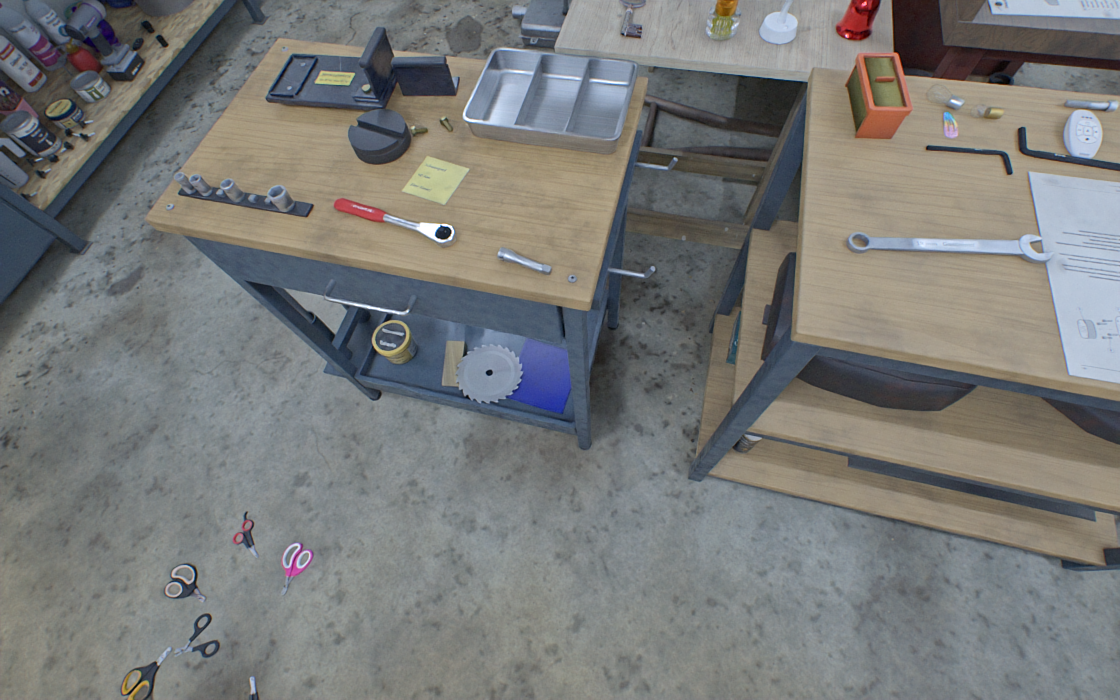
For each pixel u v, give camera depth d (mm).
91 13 1836
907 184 701
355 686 1222
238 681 1244
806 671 1174
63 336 1728
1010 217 666
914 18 1632
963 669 1156
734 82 2047
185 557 1381
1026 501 1187
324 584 1327
